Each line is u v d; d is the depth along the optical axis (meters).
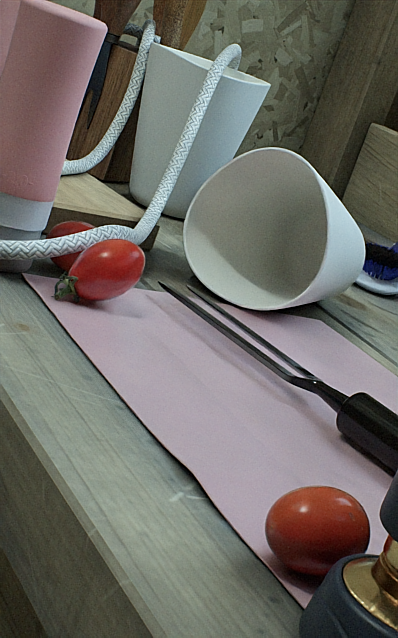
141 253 0.476
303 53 1.026
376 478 0.400
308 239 0.645
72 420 0.357
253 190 0.597
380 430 0.408
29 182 0.466
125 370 0.413
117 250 0.468
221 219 0.595
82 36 0.452
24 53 0.453
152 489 0.330
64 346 0.420
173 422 0.381
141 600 0.270
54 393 0.373
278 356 0.471
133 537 0.298
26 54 0.453
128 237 0.513
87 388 0.388
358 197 1.008
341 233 0.558
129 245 0.473
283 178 0.592
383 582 0.267
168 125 0.687
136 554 0.290
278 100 1.032
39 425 0.344
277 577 0.303
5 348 0.396
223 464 0.358
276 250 0.639
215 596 0.284
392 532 0.261
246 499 0.341
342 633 0.261
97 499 0.311
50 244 0.474
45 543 0.315
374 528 0.357
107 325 0.456
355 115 1.004
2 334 0.408
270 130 1.041
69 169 0.629
